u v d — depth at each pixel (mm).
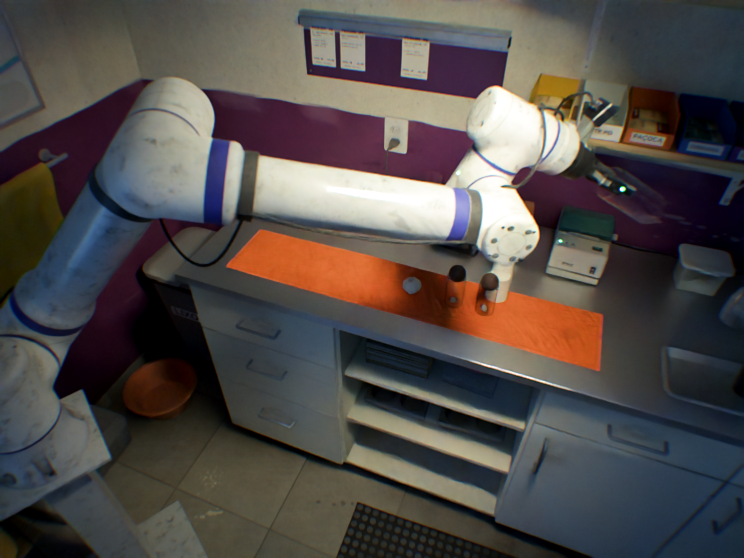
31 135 1544
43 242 1572
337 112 1674
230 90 1779
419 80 1501
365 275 1457
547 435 1319
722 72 1204
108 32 1708
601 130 1210
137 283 2153
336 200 765
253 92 1749
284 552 1719
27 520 1795
